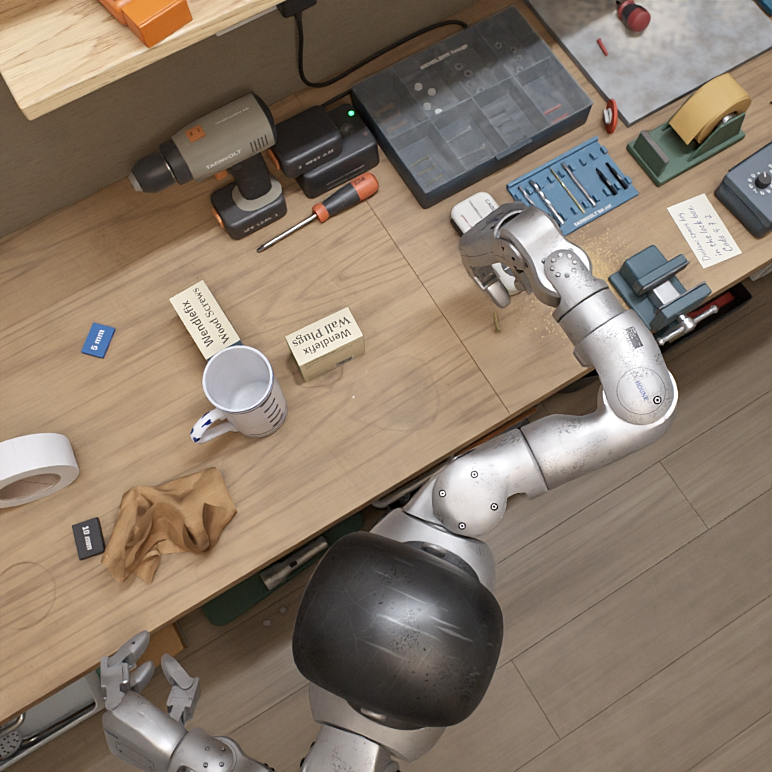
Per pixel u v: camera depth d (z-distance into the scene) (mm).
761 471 1840
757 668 1703
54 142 996
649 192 1111
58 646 921
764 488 1828
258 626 1735
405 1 1129
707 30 1186
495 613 511
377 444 997
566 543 1789
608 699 1684
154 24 651
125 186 1118
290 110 1158
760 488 1828
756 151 1089
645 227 1094
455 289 1065
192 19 676
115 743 778
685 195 1109
